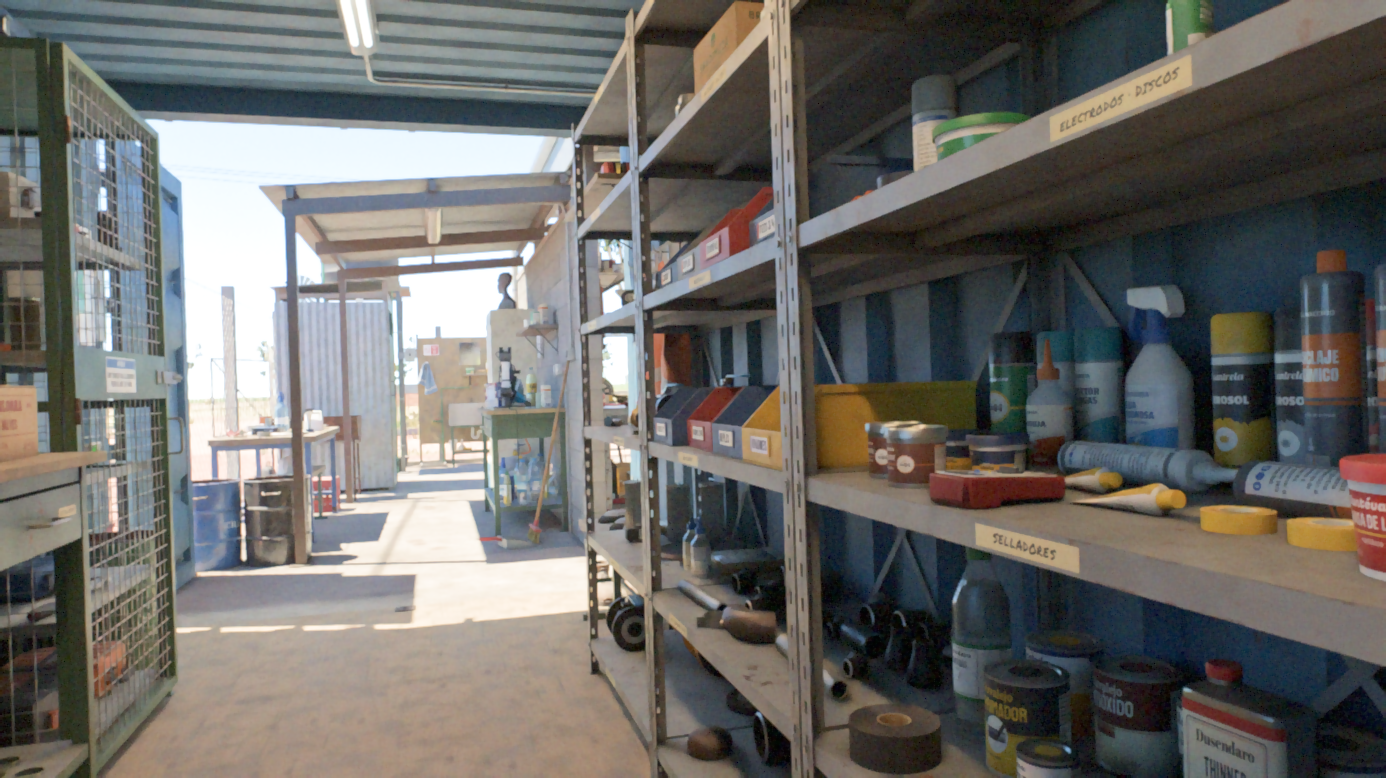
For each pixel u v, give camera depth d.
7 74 2.541
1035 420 1.259
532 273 8.460
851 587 2.226
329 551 6.023
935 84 1.281
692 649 2.959
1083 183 1.030
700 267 1.832
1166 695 1.158
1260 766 0.870
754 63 1.613
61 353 2.346
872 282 2.049
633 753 2.547
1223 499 0.961
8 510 1.834
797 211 1.347
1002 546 0.858
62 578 2.331
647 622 2.339
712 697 2.630
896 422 1.324
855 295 2.134
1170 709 1.160
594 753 2.556
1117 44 1.315
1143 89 0.671
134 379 2.810
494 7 3.310
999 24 1.439
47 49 2.327
